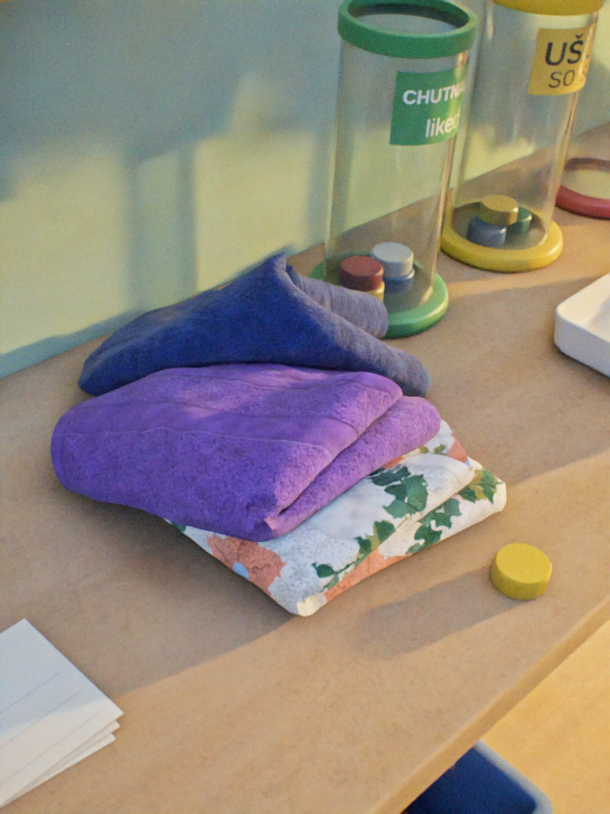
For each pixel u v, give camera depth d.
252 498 0.480
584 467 0.608
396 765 0.444
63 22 0.559
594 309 0.732
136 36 0.596
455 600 0.520
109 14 0.577
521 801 0.905
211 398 0.538
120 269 0.674
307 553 0.493
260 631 0.497
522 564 0.526
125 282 0.683
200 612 0.504
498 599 0.522
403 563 0.538
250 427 0.513
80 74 0.582
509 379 0.674
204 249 0.720
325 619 0.506
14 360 0.649
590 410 0.653
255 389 0.543
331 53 0.715
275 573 0.494
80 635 0.489
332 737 0.453
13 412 0.617
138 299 0.699
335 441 0.505
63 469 0.549
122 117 0.617
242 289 0.567
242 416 0.523
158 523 0.551
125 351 0.586
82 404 0.570
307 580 0.487
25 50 0.551
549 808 0.885
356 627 0.503
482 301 0.749
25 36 0.548
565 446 0.623
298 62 0.697
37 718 0.448
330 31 0.704
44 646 0.478
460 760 0.951
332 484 0.509
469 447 0.617
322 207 0.789
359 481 0.535
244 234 0.742
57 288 0.645
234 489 0.485
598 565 0.545
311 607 0.502
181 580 0.520
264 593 0.517
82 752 0.439
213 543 0.519
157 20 0.601
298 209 0.770
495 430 0.631
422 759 0.447
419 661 0.489
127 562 0.528
